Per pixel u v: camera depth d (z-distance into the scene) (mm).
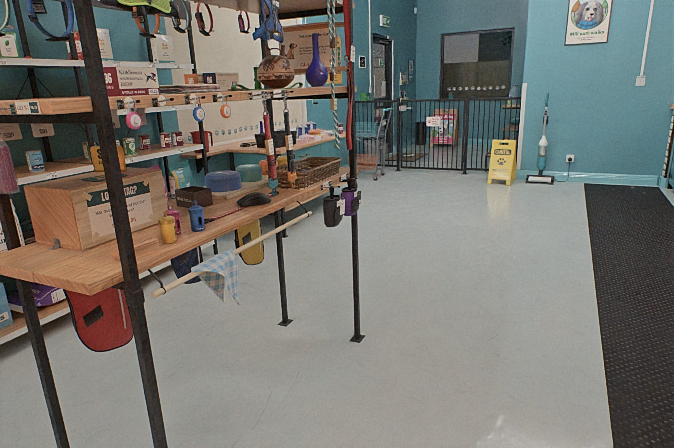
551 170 5972
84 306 1513
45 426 1900
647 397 1929
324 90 1899
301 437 1783
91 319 1541
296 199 1778
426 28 9405
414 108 9872
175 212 1309
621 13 5221
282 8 2003
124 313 1667
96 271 1083
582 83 5564
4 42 2321
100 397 2065
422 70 9664
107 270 1086
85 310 1519
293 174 1619
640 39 5210
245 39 4688
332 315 2715
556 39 5559
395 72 8597
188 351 2400
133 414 1948
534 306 2730
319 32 2105
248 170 1944
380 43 8001
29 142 2836
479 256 3531
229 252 1379
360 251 3732
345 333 2513
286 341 2457
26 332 2660
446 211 4776
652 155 5454
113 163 1009
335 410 1923
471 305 2771
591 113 5608
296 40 2165
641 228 4016
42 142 2906
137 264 1125
